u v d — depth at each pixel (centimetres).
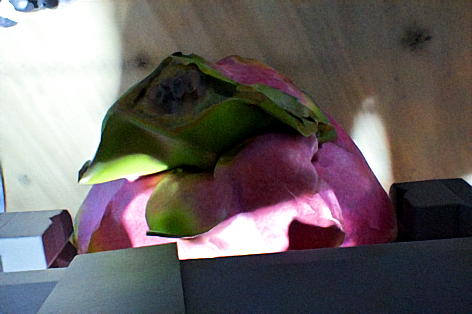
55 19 16.3
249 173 8.0
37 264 10.0
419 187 10.7
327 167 9.3
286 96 8.5
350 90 15.8
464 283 5.3
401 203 10.8
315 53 15.5
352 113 16.2
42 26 16.5
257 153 8.0
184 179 8.7
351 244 9.6
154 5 15.6
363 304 5.1
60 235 11.0
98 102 17.4
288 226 8.7
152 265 5.8
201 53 16.0
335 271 5.7
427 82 15.3
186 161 8.9
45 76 17.3
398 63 15.2
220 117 7.7
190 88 7.6
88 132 18.0
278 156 7.9
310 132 8.2
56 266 10.7
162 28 15.9
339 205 8.8
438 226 9.8
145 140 8.5
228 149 8.4
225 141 8.2
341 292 5.3
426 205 9.8
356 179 9.8
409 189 10.6
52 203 19.8
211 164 8.6
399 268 5.7
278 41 15.5
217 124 7.8
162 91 7.7
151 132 8.3
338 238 8.9
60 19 16.3
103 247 10.1
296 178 8.0
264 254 6.4
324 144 9.6
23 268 10.0
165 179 9.0
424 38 14.8
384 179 17.0
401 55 15.1
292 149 8.0
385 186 17.2
